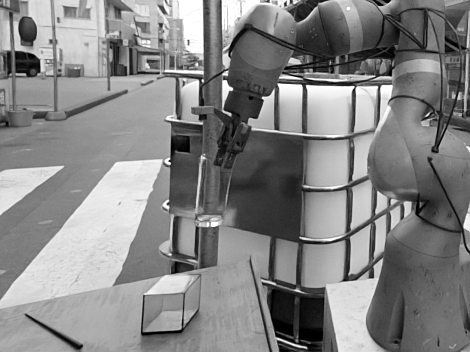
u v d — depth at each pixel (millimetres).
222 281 1110
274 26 922
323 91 1771
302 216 1723
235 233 1917
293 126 1755
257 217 1810
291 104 1769
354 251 1891
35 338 914
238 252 1912
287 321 1817
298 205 1714
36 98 11802
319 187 1695
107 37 15436
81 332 926
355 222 1882
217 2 1206
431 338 878
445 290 906
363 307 1036
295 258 1775
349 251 1810
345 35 988
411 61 998
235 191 1859
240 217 1852
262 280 1820
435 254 899
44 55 28617
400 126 921
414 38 987
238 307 997
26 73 26786
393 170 886
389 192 905
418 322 883
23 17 8184
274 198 1767
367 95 1969
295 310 1754
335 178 1748
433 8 1014
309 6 12301
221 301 1021
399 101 960
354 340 918
